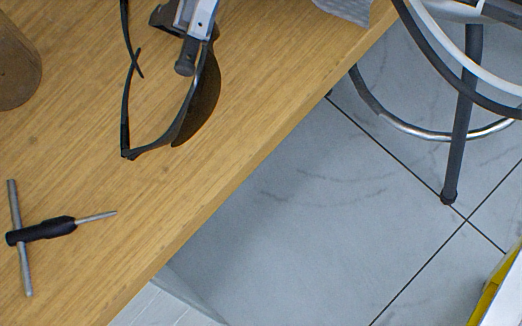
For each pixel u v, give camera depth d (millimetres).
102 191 648
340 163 1521
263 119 651
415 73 1539
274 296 1492
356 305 1484
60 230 632
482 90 1530
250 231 1510
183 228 643
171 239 641
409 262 1491
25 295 639
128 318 826
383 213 1505
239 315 1490
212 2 556
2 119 659
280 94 653
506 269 1221
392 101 1533
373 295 1485
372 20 659
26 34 668
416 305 1480
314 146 1527
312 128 1532
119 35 665
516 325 998
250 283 1497
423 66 1540
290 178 1521
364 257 1495
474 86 1144
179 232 642
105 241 642
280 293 1492
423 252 1493
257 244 1506
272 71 656
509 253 1190
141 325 876
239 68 657
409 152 1519
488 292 1342
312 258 1499
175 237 642
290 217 1511
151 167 649
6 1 673
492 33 1544
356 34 658
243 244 1507
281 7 663
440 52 1543
